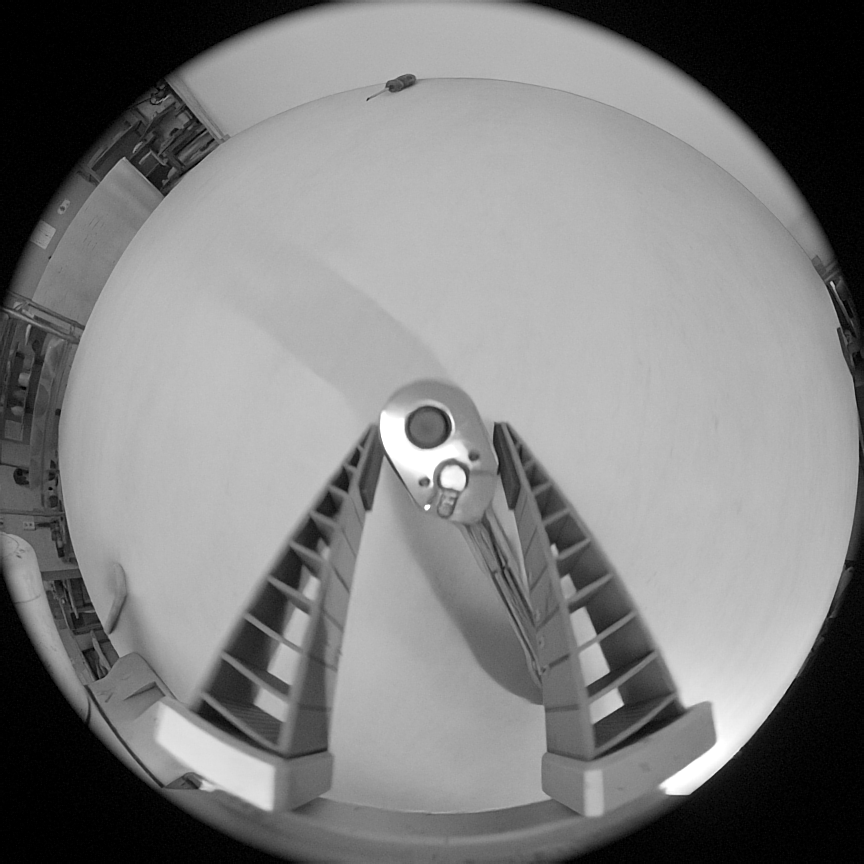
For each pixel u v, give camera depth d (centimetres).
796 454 6.6
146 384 15.9
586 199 11.6
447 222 12.6
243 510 12.1
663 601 8.2
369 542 10.9
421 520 10.7
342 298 12.8
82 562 18.7
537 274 11.4
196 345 14.7
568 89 15.1
